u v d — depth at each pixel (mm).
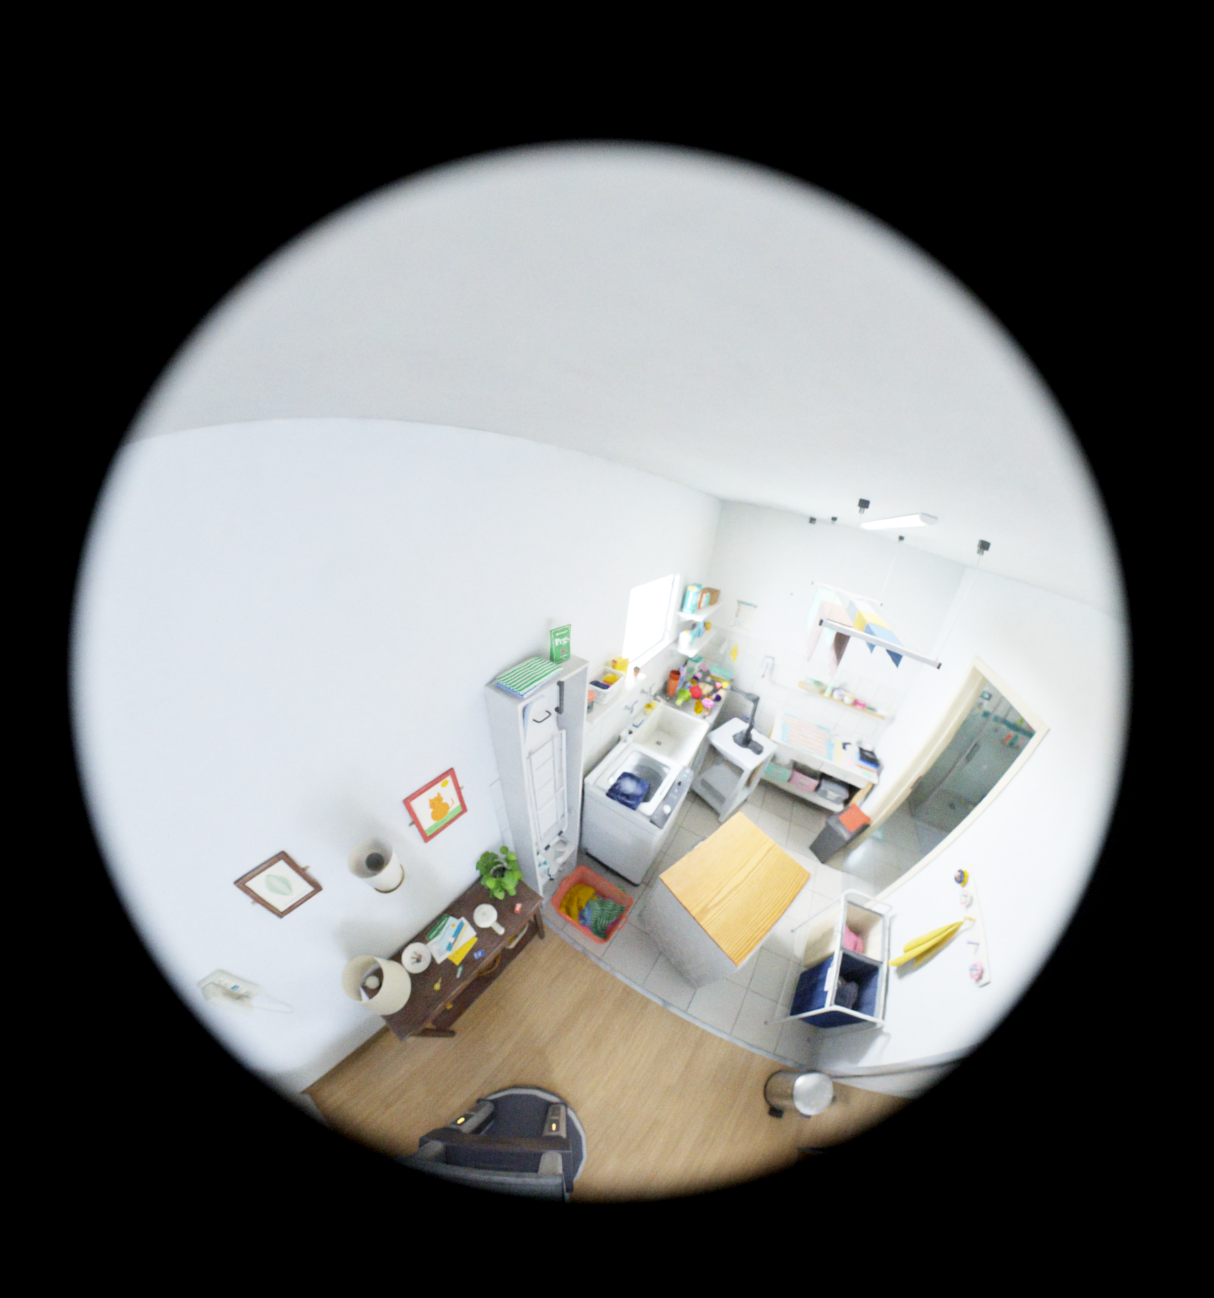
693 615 2519
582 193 64
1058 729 596
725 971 1168
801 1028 1145
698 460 909
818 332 153
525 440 806
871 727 2581
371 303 135
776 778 2919
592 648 1592
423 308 162
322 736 613
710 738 2554
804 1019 1061
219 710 394
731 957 1123
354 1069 749
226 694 403
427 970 957
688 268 121
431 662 834
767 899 1372
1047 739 650
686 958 1451
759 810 2779
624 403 451
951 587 1772
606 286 153
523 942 1539
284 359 167
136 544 195
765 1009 1300
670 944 1573
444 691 907
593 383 370
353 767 706
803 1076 745
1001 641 1128
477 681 1011
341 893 731
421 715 859
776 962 1568
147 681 259
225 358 114
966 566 1634
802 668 2831
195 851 348
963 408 149
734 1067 1009
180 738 326
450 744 994
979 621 1392
